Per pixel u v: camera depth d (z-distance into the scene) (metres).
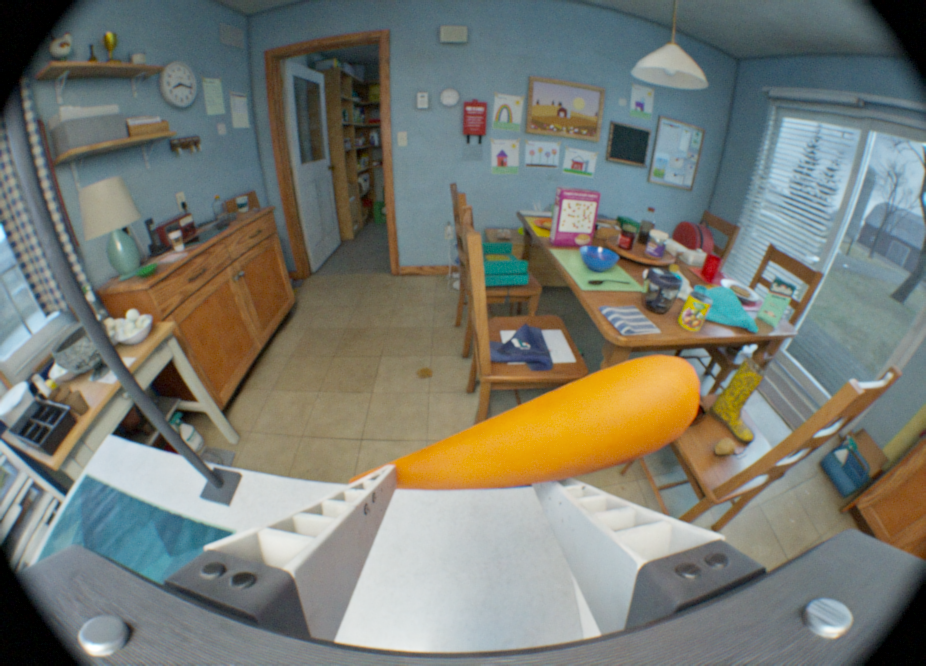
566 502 0.081
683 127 1.999
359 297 2.402
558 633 0.243
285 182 2.145
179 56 0.886
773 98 1.382
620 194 2.396
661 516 0.057
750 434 0.763
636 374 0.079
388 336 1.982
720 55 1.562
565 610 0.266
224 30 1.118
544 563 0.319
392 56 1.675
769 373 1.691
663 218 2.528
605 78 1.811
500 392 1.604
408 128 2.018
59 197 0.511
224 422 1.138
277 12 1.309
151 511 0.290
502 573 0.310
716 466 0.722
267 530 0.051
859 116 0.776
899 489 0.489
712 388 1.266
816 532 0.744
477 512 0.381
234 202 1.735
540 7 1.485
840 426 0.434
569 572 0.307
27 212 0.349
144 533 0.258
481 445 0.101
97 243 0.747
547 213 1.828
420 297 2.417
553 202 2.434
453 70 1.777
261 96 1.693
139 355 0.684
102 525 0.236
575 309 2.336
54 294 0.506
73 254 0.576
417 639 0.238
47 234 0.112
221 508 0.333
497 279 1.591
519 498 0.399
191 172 1.285
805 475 1.003
